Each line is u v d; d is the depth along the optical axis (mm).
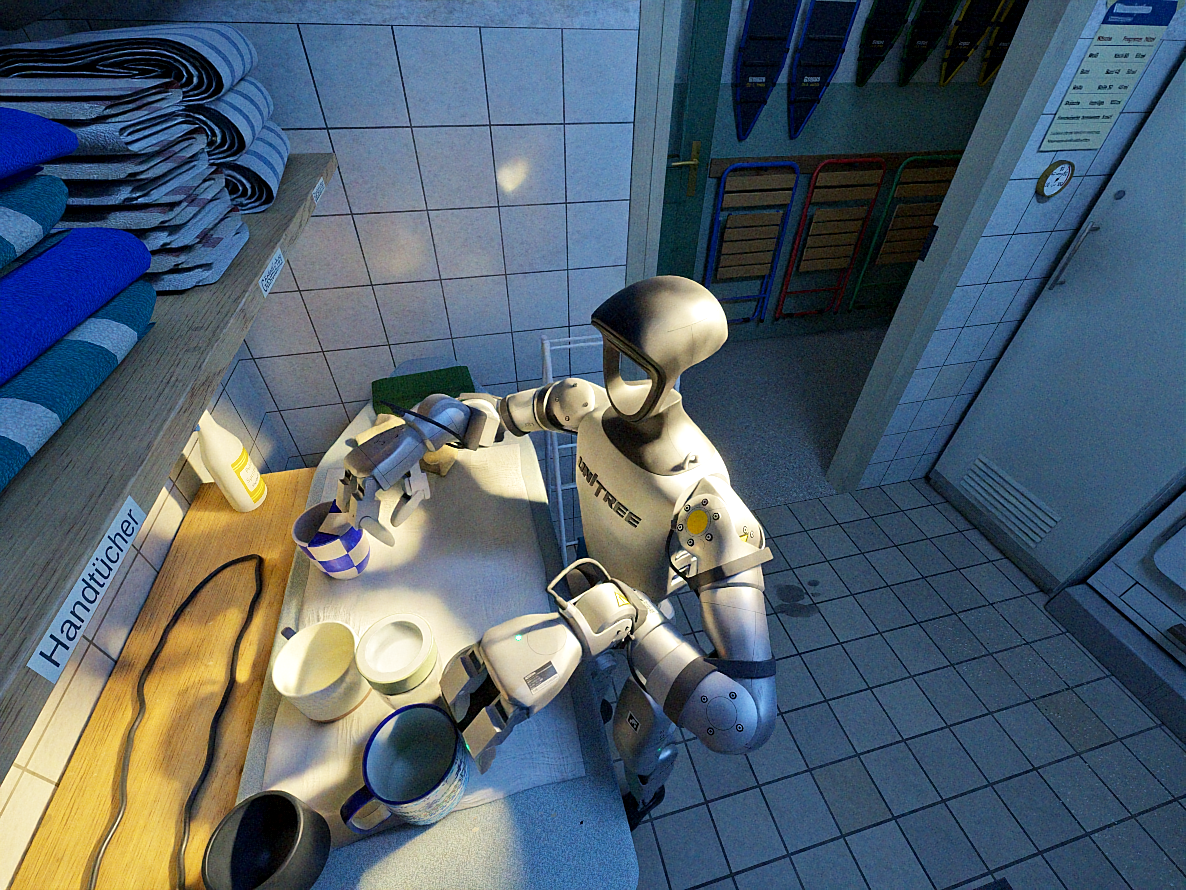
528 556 792
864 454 2020
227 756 595
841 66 2302
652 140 1095
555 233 1172
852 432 2017
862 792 1327
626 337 480
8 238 290
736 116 2325
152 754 596
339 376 1262
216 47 593
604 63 989
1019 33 1233
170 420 328
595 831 529
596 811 542
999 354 1842
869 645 1639
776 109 2349
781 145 2459
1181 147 1277
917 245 2925
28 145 305
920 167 2697
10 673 203
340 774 563
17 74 510
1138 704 1513
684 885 1178
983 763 1384
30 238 304
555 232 1171
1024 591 1806
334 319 1170
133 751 598
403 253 1117
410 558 785
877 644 1642
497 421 675
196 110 577
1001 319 1728
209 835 539
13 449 264
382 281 1144
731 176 2477
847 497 2143
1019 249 1551
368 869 502
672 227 2457
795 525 2019
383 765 533
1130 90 1303
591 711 620
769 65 2163
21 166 299
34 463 294
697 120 2170
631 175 1133
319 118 933
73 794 564
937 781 1349
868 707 1491
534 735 597
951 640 1658
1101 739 1437
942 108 2542
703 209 2564
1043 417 1692
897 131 2559
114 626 694
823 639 1651
